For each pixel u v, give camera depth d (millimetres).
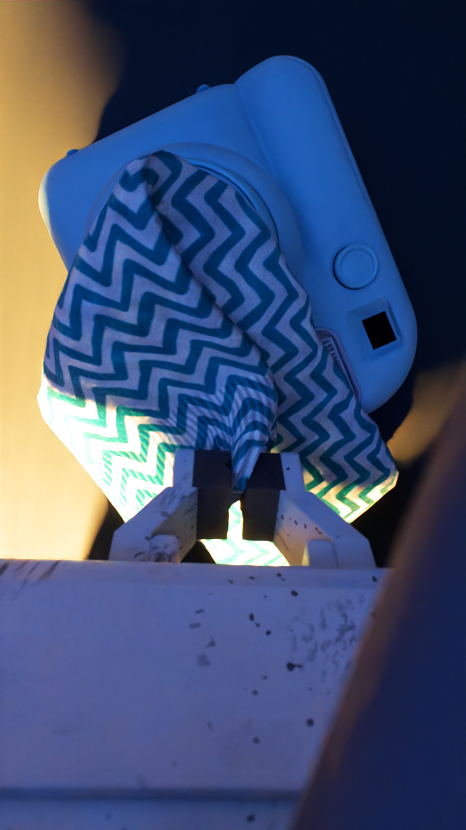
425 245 224
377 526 242
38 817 70
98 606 93
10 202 228
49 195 184
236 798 73
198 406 158
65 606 92
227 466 143
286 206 170
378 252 182
